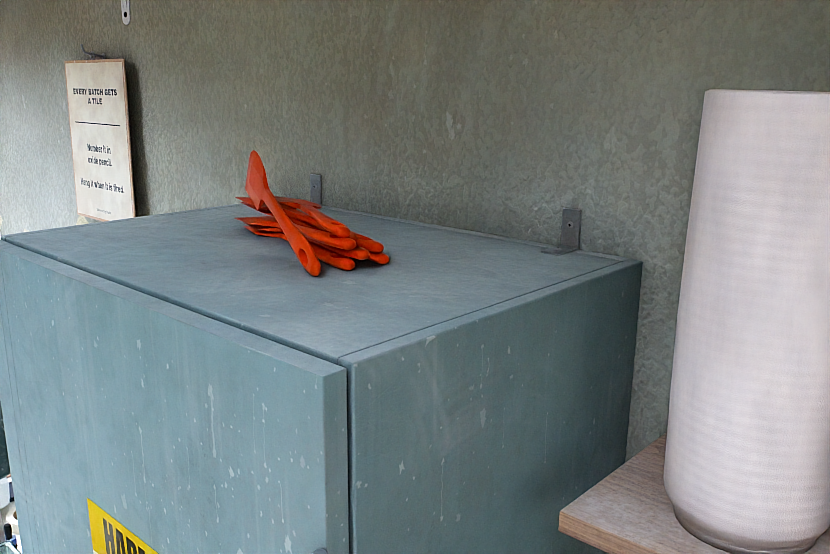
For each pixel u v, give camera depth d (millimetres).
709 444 531
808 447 505
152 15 1230
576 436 692
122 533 681
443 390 532
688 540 561
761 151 475
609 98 726
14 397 811
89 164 1415
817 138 459
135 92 1306
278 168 1080
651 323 738
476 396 563
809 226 470
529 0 765
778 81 623
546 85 770
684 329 546
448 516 563
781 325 487
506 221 832
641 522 584
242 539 541
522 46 780
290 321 537
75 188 1473
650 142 707
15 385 802
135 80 1299
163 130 1266
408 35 878
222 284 631
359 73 941
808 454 506
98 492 702
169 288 617
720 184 500
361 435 477
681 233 702
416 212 918
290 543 501
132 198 1328
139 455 629
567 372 659
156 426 599
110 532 699
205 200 1218
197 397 548
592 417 710
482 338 556
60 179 1567
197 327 532
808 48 603
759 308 491
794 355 489
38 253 754
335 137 990
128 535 673
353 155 974
